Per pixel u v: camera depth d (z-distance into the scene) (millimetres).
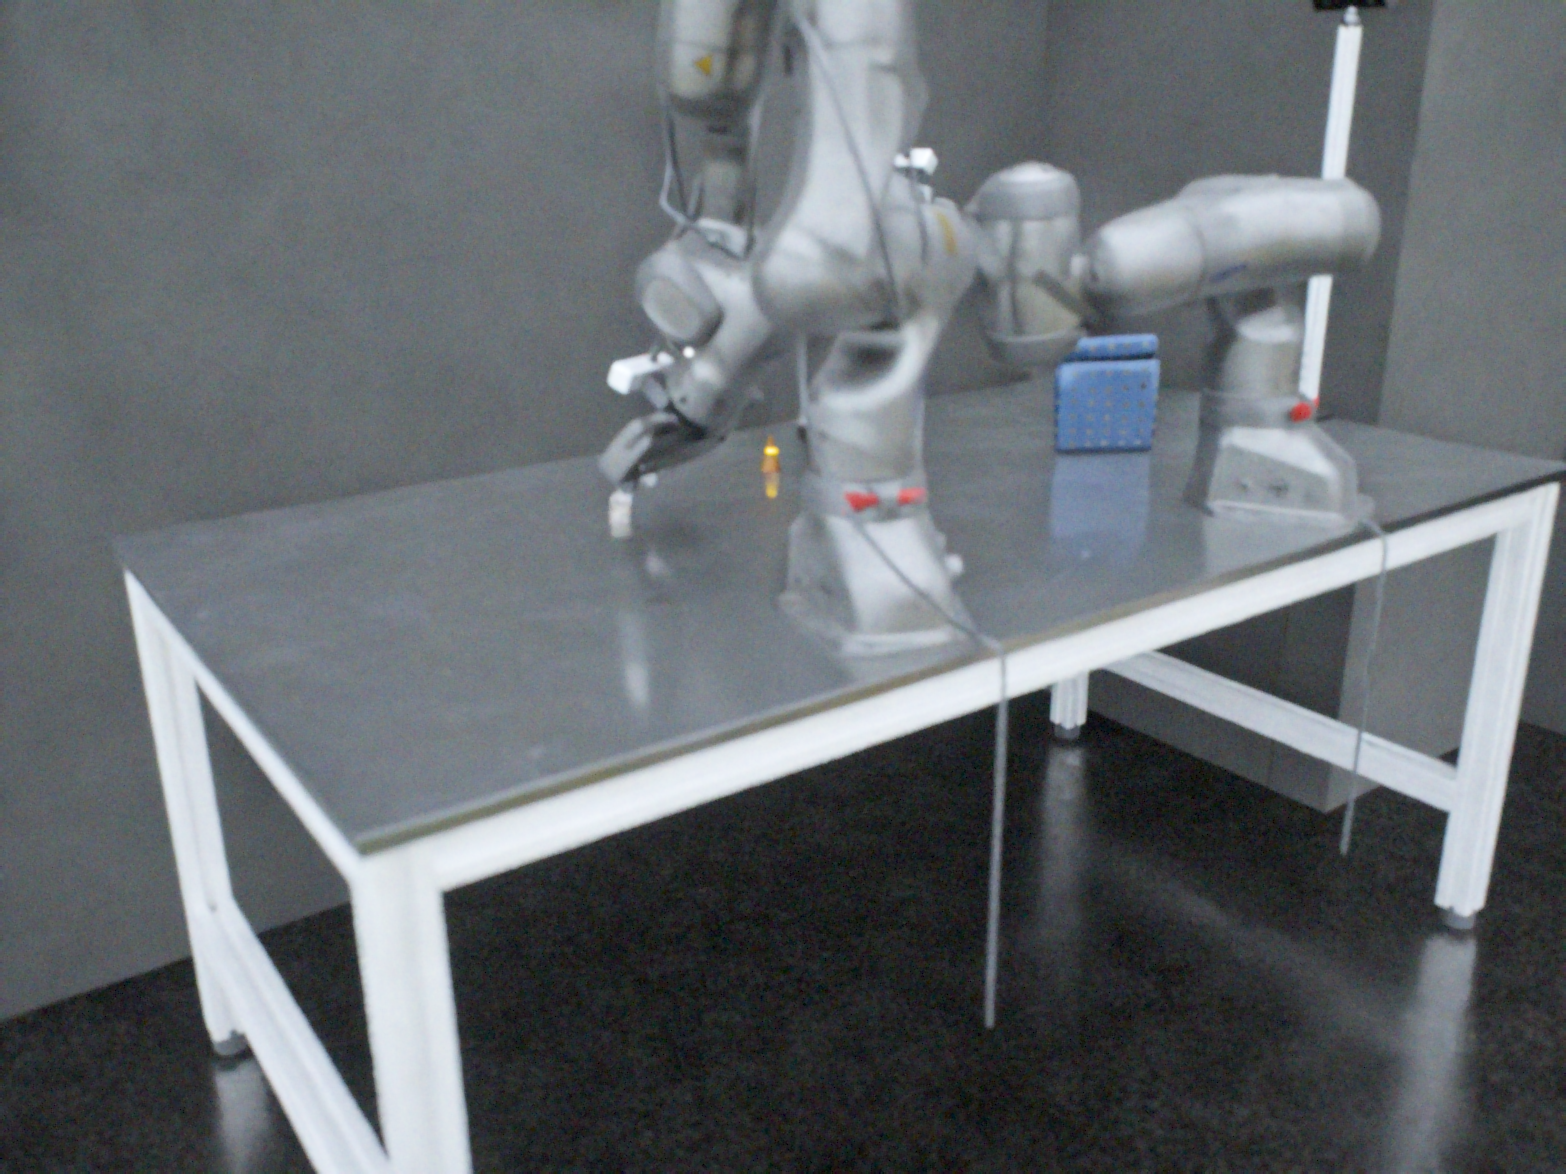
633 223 2167
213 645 1313
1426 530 1708
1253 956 2027
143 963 2016
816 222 1202
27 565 1785
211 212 1803
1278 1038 1852
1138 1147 1665
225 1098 1769
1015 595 1413
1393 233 2097
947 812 2444
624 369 1559
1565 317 2450
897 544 1295
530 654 1281
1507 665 1937
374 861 989
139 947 2006
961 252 1311
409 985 1046
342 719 1152
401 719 1150
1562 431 2559
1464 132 2110
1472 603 2530
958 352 2649
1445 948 2041
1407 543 1711
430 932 1032
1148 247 1442
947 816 2431
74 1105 1762
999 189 1456
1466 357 2288
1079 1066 1804
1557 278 2397
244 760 2025
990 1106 1735
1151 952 2040
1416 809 2433
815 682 1211
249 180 1820
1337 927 2095
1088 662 1396
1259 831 2368
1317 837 2346
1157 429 2096
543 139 2044
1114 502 1727
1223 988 1956
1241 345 1624
